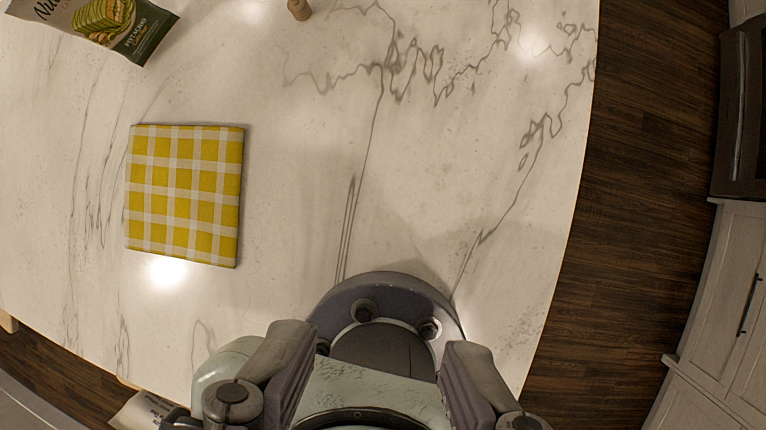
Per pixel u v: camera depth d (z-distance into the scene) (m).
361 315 0.297
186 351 0.383
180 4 0.340
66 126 0.368
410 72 0.330
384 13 0.325
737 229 0.959
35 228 0.390
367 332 0.284
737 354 0.829
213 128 0.339
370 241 0.350
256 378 0.063
